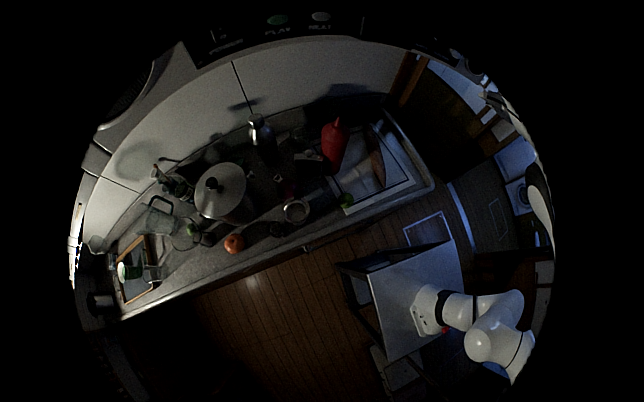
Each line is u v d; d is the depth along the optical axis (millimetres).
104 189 264
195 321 1401
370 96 493
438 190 1500
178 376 864
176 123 316
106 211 351
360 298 1101
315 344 1377
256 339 1385
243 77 289
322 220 543
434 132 1191
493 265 1126
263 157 505
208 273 531
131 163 307
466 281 1402
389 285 536
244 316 1406
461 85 497
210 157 532
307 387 1330
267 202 551
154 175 311
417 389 937
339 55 286
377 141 537
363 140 571
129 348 538
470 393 1182
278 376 1345
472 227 1458
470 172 1528
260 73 297
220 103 344
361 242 1457
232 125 455
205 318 1404
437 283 533
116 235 514
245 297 1423
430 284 524
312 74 355
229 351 1372
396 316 526
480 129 650
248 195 425
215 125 417
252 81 316
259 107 429
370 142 537
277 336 1387
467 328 295
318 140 572
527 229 1113
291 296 1421
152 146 325
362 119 568
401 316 525
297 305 1413
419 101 1098
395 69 347
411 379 954
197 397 919
